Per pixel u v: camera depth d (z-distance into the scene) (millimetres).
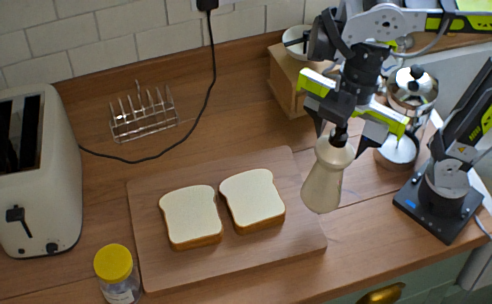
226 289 973
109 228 1054
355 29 751
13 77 1168
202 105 1250
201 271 969
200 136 1194
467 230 1035
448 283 1184
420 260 1002
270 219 1005
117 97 1272
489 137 1504
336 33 763
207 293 969
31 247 977
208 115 1233
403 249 1014
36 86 1023
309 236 1009
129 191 1077
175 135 1197
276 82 1241
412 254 1007
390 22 738
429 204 1056
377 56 781
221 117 1227
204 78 1305
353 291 1001
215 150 1169
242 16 1249
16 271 995
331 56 799
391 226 1046
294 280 981
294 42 1145
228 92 1275
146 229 1023
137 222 1033
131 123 1221
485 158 1360
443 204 1008
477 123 867
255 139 1186
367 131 860
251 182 1053
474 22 723
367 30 751
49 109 984
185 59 1276
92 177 1130
